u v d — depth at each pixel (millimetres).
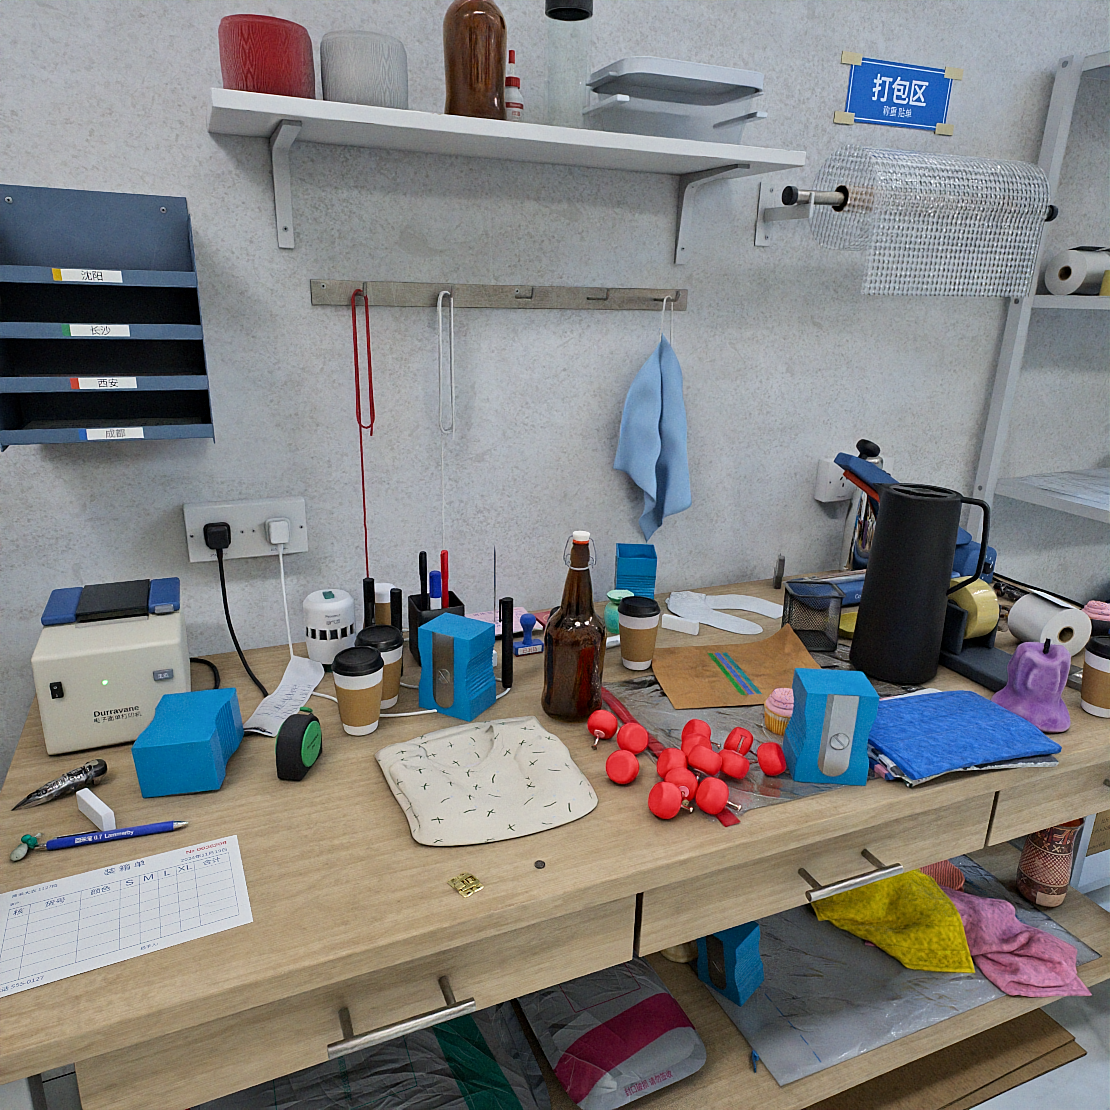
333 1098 1192
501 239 1325
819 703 981
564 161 1283
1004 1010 1382
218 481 1264
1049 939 1508
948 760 1020
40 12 1029
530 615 1327
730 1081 1243
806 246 1551
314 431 1297
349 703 1066
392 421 1341
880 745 1043
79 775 957
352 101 1055
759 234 1500
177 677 1053
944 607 1251
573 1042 1223
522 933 846
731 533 1680
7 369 1080
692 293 1486
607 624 1432
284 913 786
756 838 911
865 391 1708
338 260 1239
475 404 1387
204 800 951
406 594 1439
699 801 938
